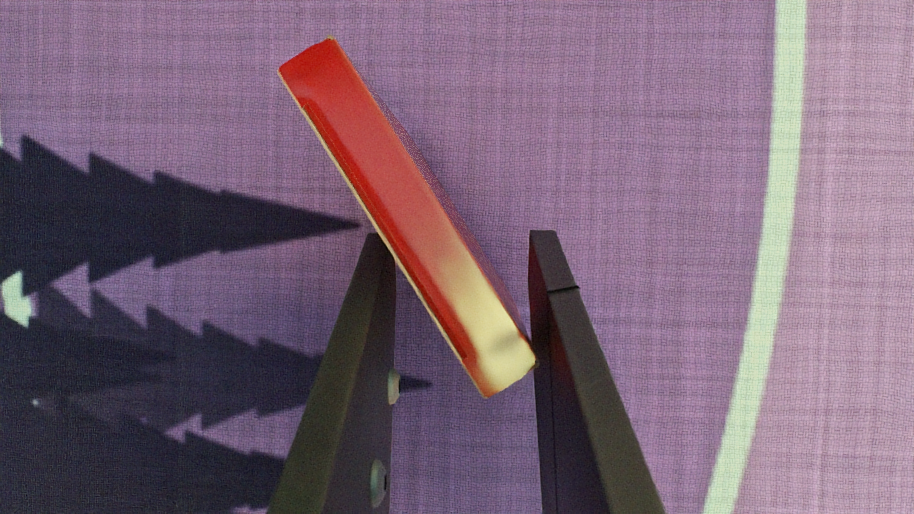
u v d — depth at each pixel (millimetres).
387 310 96
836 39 170
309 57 84
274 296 180
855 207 172
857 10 170
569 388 68
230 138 180
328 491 53
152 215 181
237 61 179
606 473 53
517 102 175
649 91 173
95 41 180
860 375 173
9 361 185
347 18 177
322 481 53
